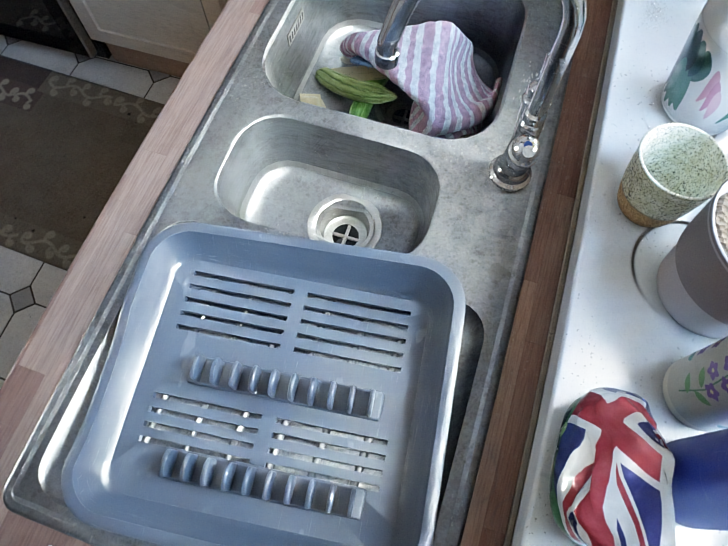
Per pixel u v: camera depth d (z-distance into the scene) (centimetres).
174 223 69.7
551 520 42.9
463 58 89.3
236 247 64.0
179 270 65.9
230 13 84.6
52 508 56.4
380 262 60.9
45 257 167.0
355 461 58.0
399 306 64.6
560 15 84.6
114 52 194.2
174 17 161.6
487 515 56.8
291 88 93.9
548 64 54.4
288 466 57.7
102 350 63.4
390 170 79.5
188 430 60.5
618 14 66.7
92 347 63.3
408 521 53.6
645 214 50.6
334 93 98.3
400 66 82.5
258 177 83.6
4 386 61.6
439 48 81.3
